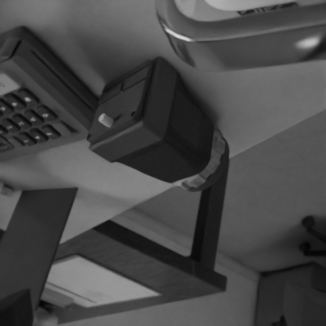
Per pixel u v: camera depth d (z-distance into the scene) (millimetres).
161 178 304
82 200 462
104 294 1067
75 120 303
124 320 2412
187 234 2843
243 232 2671
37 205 448
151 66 272
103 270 926
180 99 282
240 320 2892
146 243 829
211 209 979
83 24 269
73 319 1370
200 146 286
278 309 2811
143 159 285
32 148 343
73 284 1050
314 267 2788
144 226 2705
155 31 263
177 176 299
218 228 972
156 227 2748
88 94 311
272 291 2923
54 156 401
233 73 278
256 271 3117
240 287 2992
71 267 951
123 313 2423
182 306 2665
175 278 893
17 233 436
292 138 1881
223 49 92
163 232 2766
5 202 504
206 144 291
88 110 308
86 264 916
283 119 303
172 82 277
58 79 290
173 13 97
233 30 89
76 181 431
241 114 307
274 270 3043
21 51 269
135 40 271
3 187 463
